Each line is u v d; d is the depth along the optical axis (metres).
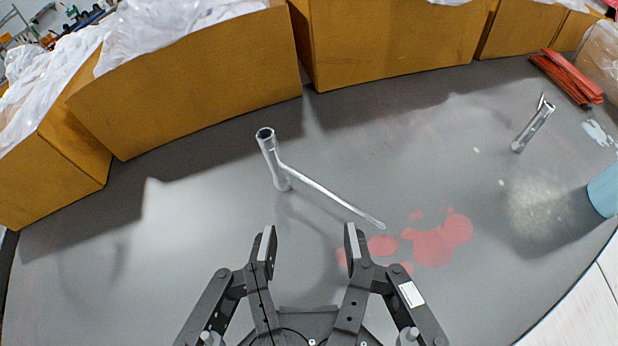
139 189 0.316
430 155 0.307
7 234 0.292
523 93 0.376
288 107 0.383
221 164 0.328
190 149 0.352
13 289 0.209
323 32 0.301
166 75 0.273
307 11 0.281
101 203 0.307
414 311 0.100
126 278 0.237
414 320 0.096
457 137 0.321
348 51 0.340
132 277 0.238
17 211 0.251
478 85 0.392
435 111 0.354
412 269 0.227
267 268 0.140
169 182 0.318
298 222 0.270
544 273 0.196
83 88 0.222
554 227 0.224
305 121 0.361
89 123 0.264
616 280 0.160
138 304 0.218
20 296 0.204
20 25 2.423
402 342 0.092
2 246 0.270
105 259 0.251
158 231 0.274
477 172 0.284
